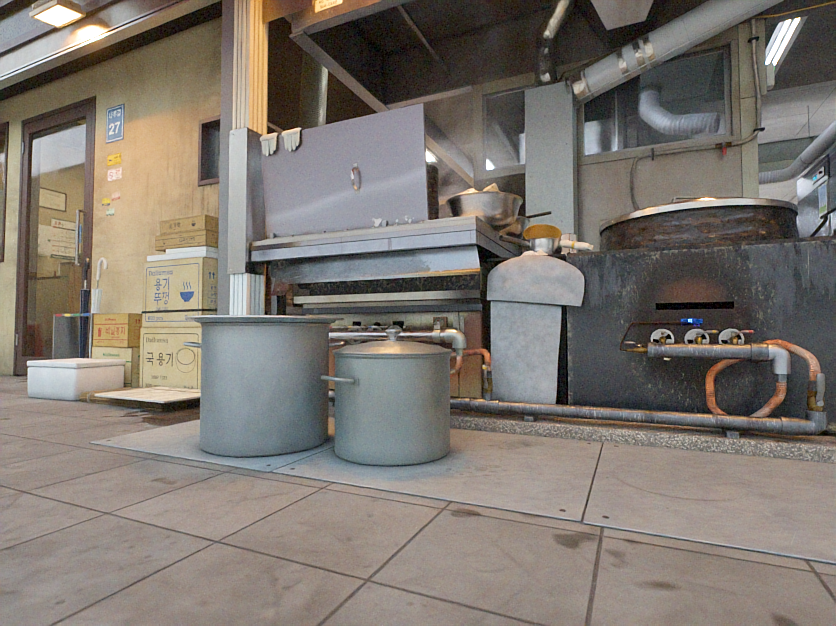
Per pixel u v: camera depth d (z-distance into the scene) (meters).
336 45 2.753
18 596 0.638
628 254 1.695
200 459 1.303
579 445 1.461
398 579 0.682
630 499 0.992
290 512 0.934
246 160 2.271
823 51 3.770
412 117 1.957
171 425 1.774
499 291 1.844
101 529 0.854
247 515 0.919
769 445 1.339
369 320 2.139
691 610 0.606
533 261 1.808
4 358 3.878
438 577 0.687
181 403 2.256
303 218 2.224
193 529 0.854
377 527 0.863
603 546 0.786
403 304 2.058
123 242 3.286
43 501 0.995
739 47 2.336
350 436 1.269
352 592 0.648
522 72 2.855
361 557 0.748
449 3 2.755
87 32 2.995
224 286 2.388
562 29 2.764
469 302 1.931
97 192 3.431
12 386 3.078
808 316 1.472
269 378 1.338
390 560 0.738
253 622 0.581
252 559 0.742
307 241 2.133
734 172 2.331
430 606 0.615
